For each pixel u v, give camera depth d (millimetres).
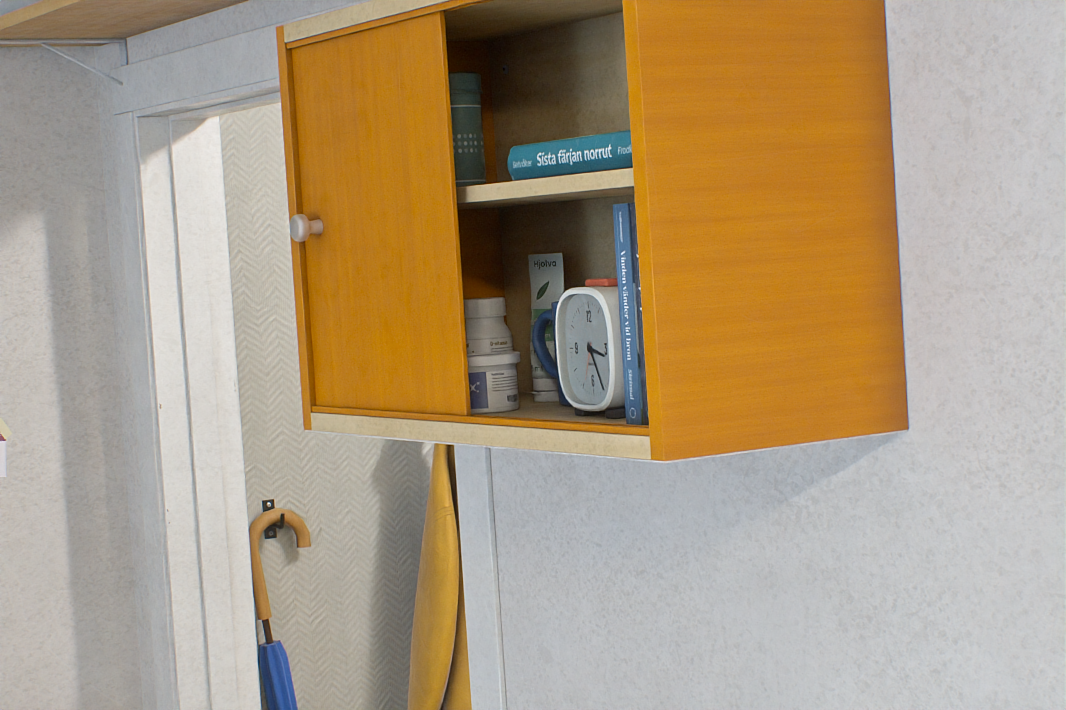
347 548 3472
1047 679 1676
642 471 2118
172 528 3159
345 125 2073
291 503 3421
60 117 3223
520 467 2310
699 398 1677
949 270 1731
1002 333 1687
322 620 3450
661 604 2109
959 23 1699
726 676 2028
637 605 2144
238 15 2812
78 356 3240
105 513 3264
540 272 2126
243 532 3216
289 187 2171
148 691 3272
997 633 1718
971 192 1703
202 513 3175
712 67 1680
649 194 1651
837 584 1880
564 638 2263
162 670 3196
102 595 3263
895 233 1776
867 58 1759
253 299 3385
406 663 3528
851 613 1868
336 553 3462
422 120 1947
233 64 2819
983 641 1732
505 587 2357
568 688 2265
